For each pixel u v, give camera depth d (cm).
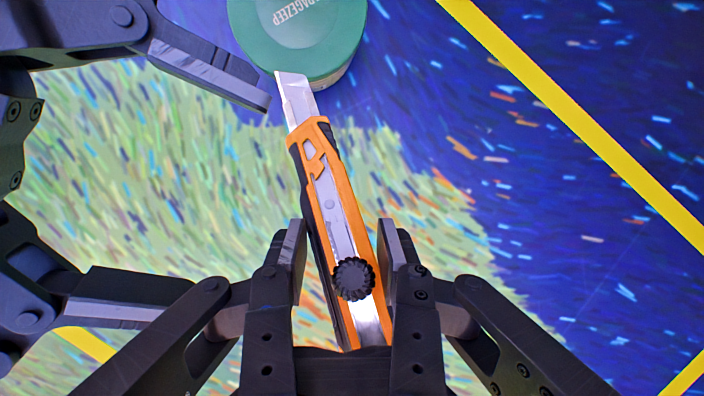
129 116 33.4
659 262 37.3
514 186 35.6
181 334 8.1
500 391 8.5
